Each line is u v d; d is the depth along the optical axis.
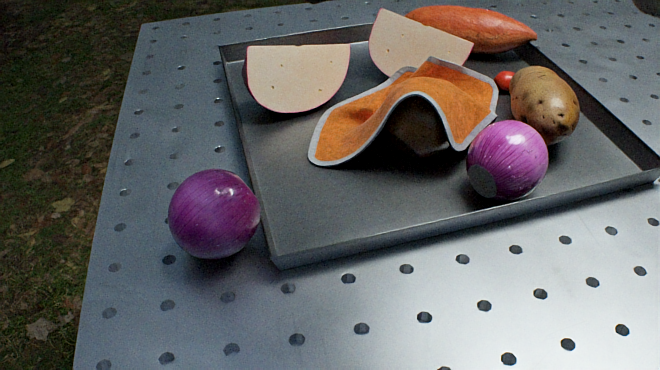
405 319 0.442
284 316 0.447
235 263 0.492
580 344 0.416
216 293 0.466
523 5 0.930
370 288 0.468
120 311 0.451
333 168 0.591
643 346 0.410
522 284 0.465
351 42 0.813
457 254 0.494
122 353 0.419
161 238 0.517
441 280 0.472
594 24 0.872
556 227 0.516
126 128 0.662
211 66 0.775
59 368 1.292
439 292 0.462
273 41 0.783
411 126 0.551
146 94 0.723
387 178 0.576
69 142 2.044
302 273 0.482
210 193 0.451
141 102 0.708
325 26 0.866
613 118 0.615
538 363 0.405
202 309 0.453
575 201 0.540
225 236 0.454
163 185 0.577
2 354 1.314
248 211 0.464
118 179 0.587
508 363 0.420
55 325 1.392
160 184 0.578
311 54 0.654
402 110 0.554
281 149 0.618
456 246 0.502
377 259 0.493
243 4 3.014
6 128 2.141
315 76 0.661
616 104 0.682
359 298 0.460
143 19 2.928
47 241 1.638
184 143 0.634
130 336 0.432
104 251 0.505
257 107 0.686
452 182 0.569
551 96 0.562
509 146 0.500
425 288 0.466
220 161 0.606
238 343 0.427
